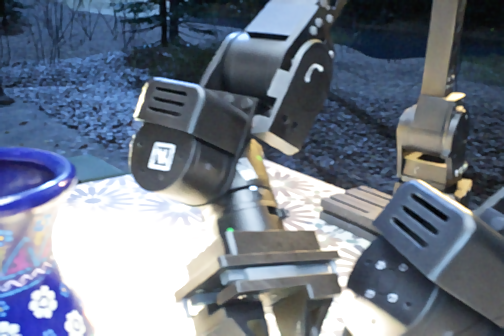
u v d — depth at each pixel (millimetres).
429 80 707
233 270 325
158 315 619
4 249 314
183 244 800
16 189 393
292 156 4523
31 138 4061
